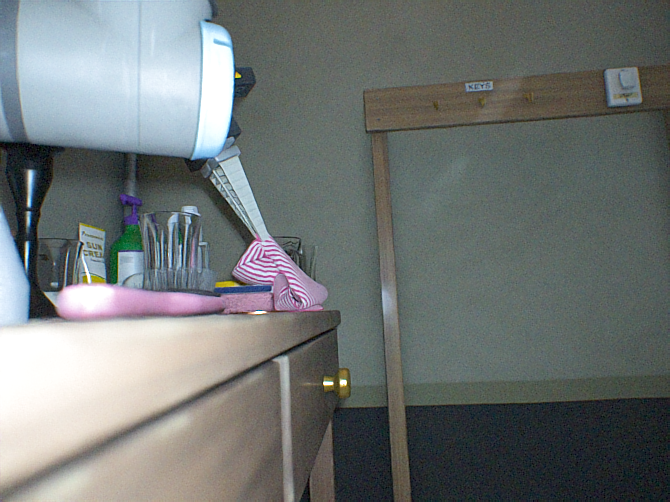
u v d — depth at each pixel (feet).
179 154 1.005
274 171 3.742
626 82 3.219
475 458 3.321
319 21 3.862
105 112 0.860
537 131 3.616
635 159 3.490
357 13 3.848
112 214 3.630
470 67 3.721
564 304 3.408
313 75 3.794
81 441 0.296
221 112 0.934
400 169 3.647
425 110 3.418
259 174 3.746
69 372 0.286
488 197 3.541
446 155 3.623
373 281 3.537
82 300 0.673
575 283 3.435
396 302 3.314
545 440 3.268
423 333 3.461
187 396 0.473
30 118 0.831
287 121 3.772
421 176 3.626
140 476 0.381
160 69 0.864
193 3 0.915
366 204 3.628
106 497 0.333
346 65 3.783
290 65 3.839
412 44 3.772
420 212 3.590
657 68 3.305
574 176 3.541
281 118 3.780
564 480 3.235
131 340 0.361
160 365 0.407
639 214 3.455
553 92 3.350
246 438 0.688
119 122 0.881
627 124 3.522
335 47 3.815
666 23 3.603
